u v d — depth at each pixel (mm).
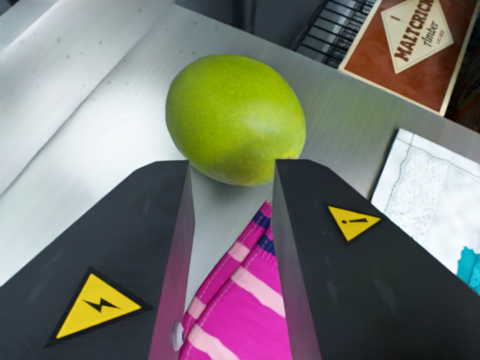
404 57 364
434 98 342
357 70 354
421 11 396
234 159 133
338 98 202
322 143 189
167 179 87
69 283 57
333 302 54
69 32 162
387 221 73
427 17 392
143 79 205
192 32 221
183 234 83
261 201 174
